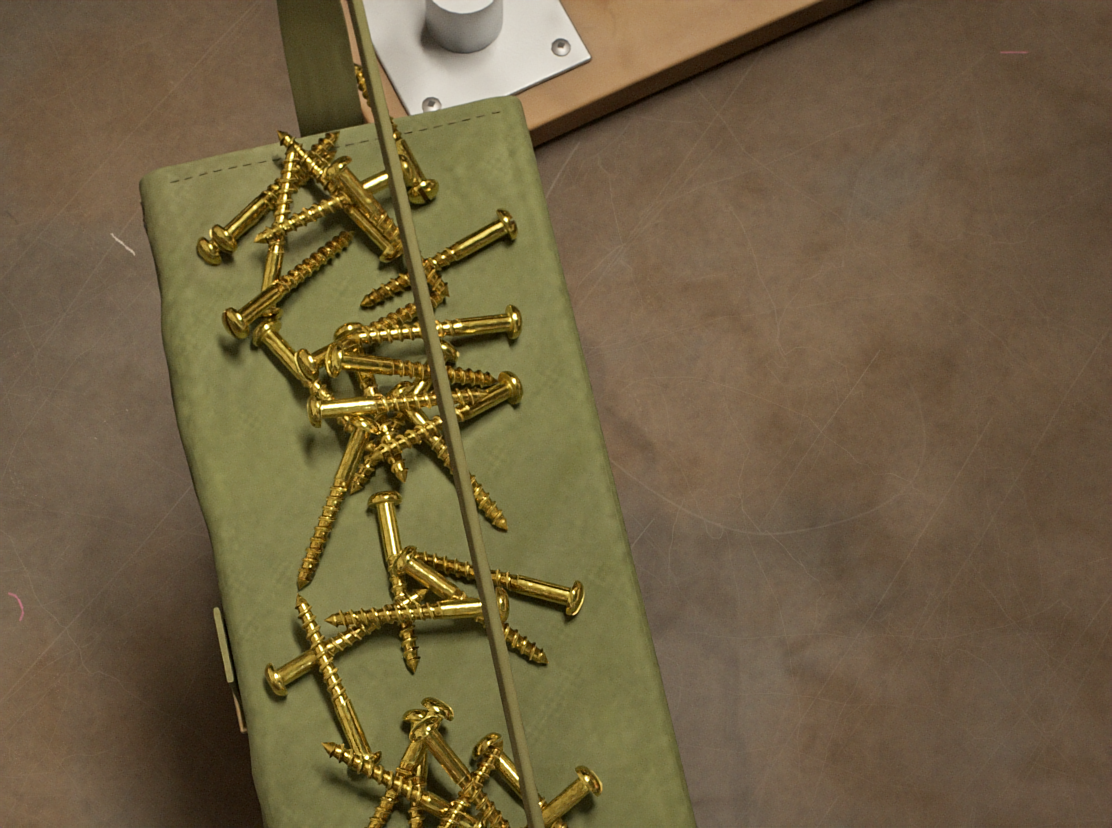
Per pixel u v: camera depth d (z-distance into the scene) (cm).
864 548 82.2
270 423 57.6
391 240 57.4
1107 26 85.9
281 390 57.8
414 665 56.2
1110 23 86.0
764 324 83.7
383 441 56.7
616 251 84.3
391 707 56.3
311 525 57.1
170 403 83.3
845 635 81.6
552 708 56.3
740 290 84.0
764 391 83.3
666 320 83.8
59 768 80.9
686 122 85.2
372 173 58.8
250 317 56.8
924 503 82.5
